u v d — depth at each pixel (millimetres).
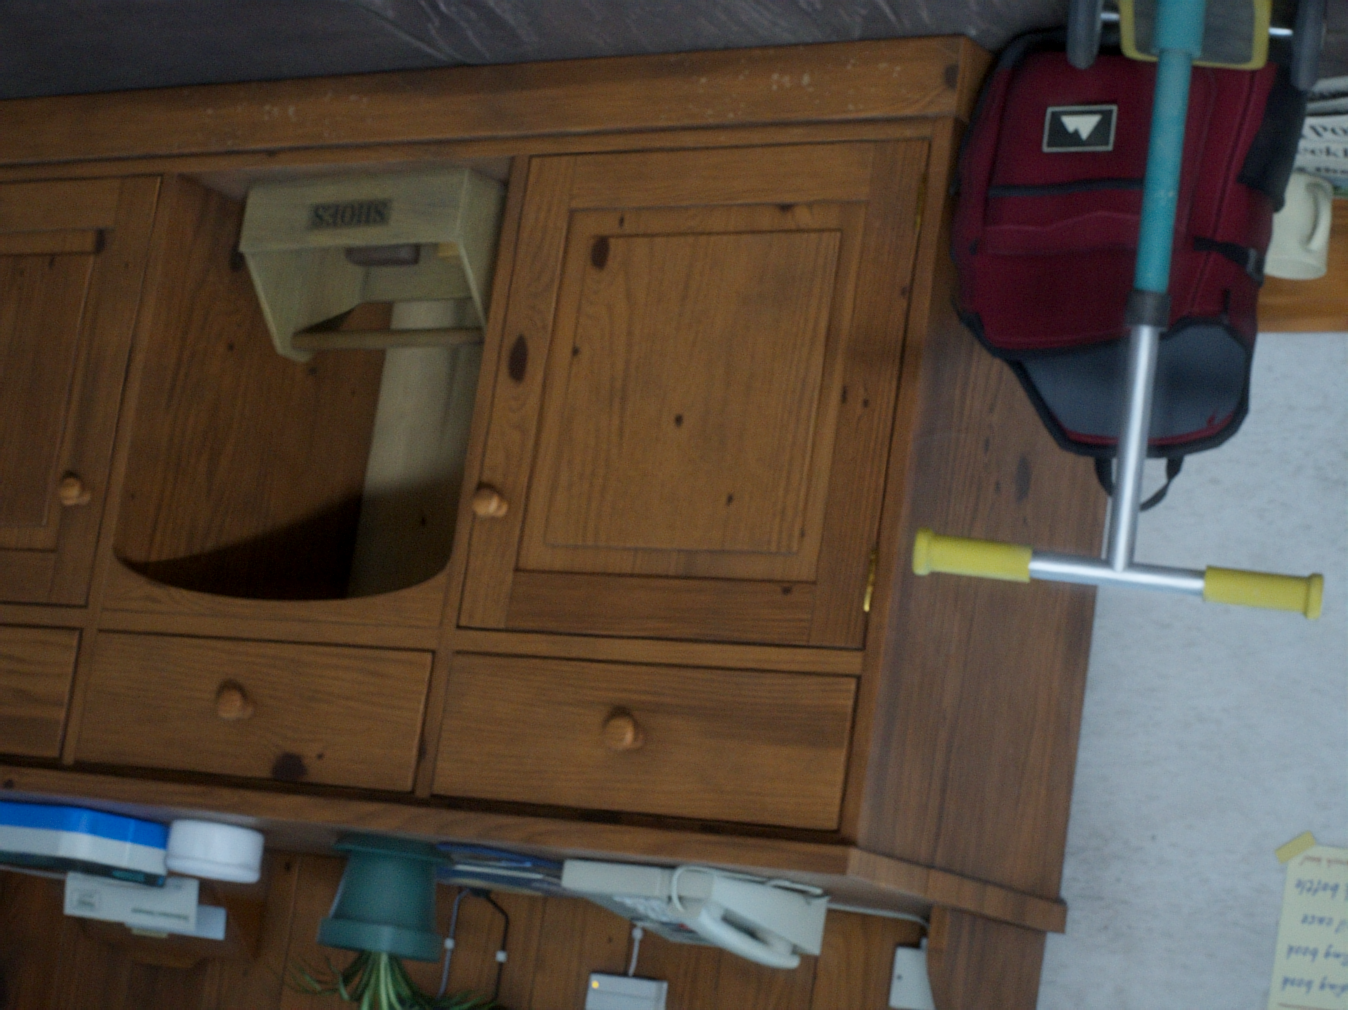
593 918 3844
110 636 3759
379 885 3525
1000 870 3416
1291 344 3554
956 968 3362
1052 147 3124
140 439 3832
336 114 3735
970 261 3204
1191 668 3535
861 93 3342
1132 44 2996
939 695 3294
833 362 3312
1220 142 3100
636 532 3392
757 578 3305
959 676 3329
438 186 3687
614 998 3776
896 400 3257
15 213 4009
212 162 3843
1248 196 3106
